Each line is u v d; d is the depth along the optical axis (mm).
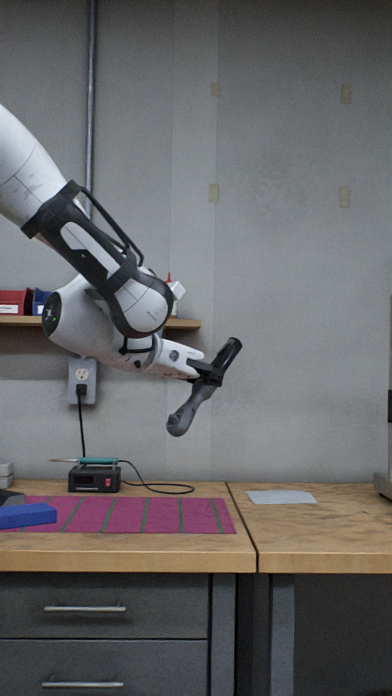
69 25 1834
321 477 1829
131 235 1826
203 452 1818
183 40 1845
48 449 1802
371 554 1149
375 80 1864
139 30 1841
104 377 1813
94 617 1171
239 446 1823
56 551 1128
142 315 986
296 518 1393
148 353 1131
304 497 1607
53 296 1053
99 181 1826
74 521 1323
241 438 1823
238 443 1823
